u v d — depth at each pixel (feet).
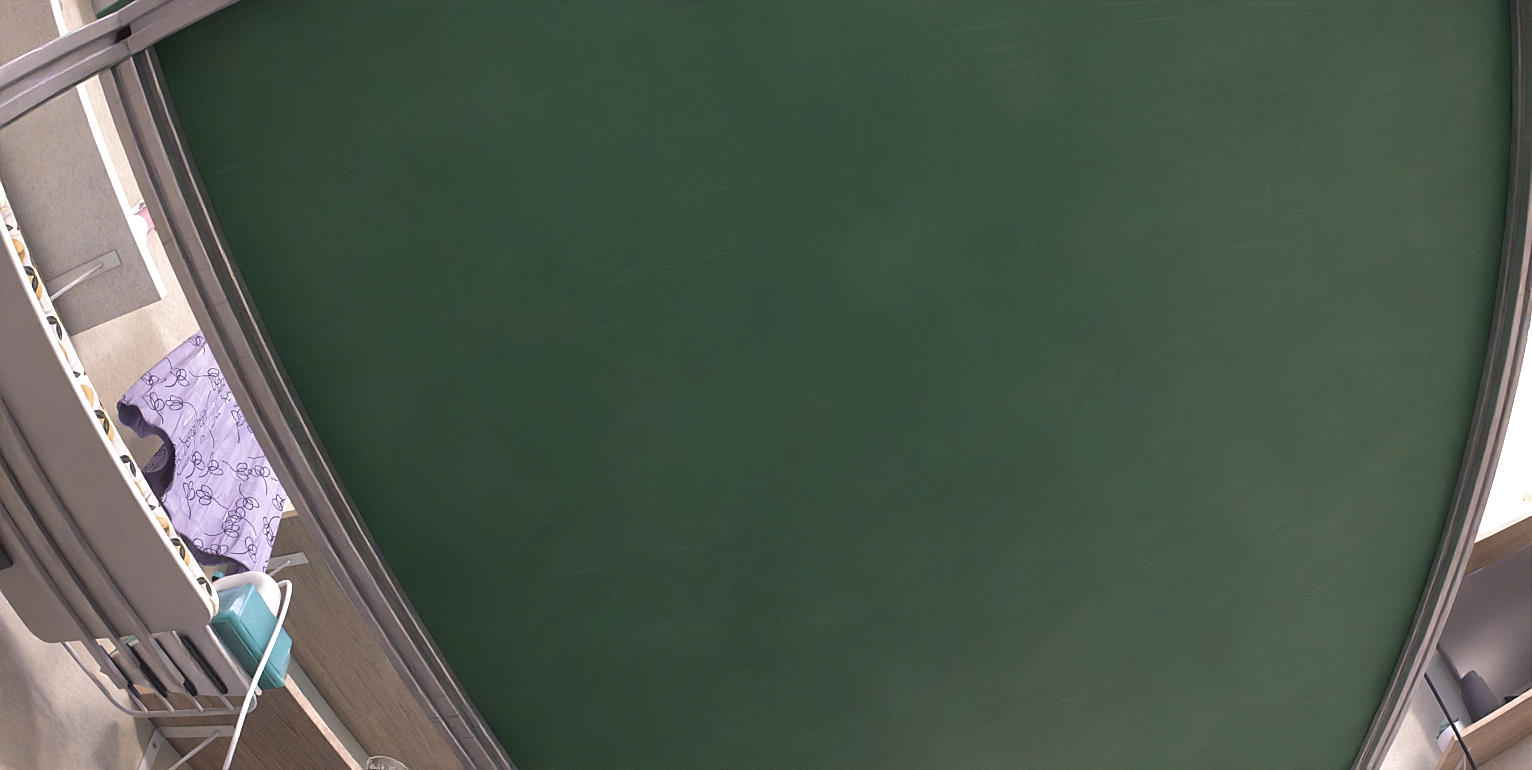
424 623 2.541
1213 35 1.732
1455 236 1.975
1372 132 1.832
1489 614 5.631
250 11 1.645
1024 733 2.902
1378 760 3.165
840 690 2.727
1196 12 1.707
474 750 2.690
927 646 2.640
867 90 1.809
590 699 2.719
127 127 1.643
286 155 1.821
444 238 1.944
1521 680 4.980
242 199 1.865
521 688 2.690
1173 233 1.981
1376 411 2.271
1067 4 1.710
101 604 2.673
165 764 3.557
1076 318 2.092
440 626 2.547
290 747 3.593
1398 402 2.258
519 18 1.707
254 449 4.077
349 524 2.252
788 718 2.789
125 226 3.334
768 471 2.288
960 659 2.679
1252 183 1.913
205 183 1.837
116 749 3.251
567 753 2.864
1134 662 2.747
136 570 2.583
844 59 1.775
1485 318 2.113
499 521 2.348
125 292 3.494
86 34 1.403
